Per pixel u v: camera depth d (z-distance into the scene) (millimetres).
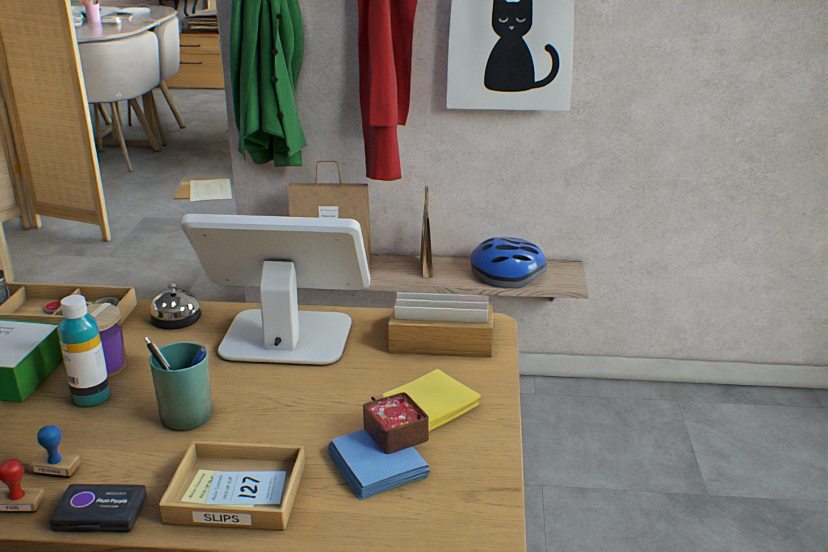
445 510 1071
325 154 2744
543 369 3010
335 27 2568
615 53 2534
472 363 1373
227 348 1394
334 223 1282
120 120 5685
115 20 4840
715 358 2948
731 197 2696
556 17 2439
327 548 1014
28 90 3855
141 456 1167
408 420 1149
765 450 2653
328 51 2601
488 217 2792
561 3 2423
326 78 2637
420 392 1266
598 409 2843
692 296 2854
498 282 2654
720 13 2462
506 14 2449
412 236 2843
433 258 2847
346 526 1046
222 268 1404
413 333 1382
